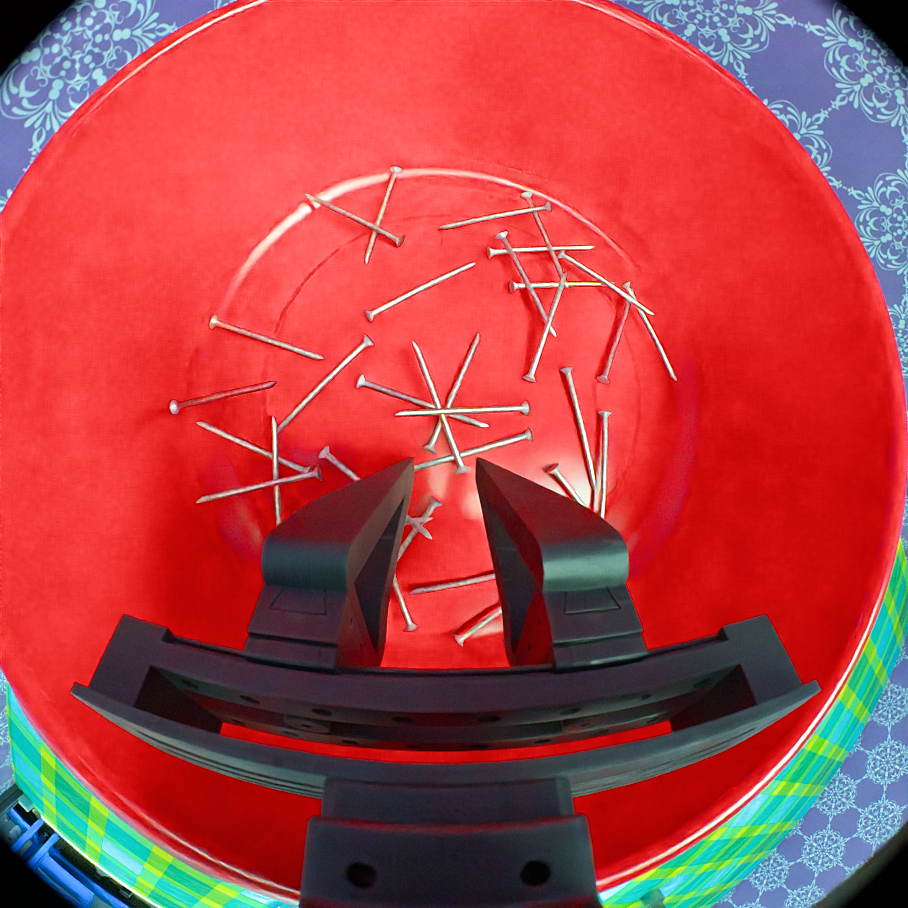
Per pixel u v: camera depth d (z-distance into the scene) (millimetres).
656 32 80
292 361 184
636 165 161
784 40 56
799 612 105
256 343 184
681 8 80
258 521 180
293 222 185
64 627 63
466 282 198
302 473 173
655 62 96
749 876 227
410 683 56
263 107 112
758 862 235
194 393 171
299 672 56
